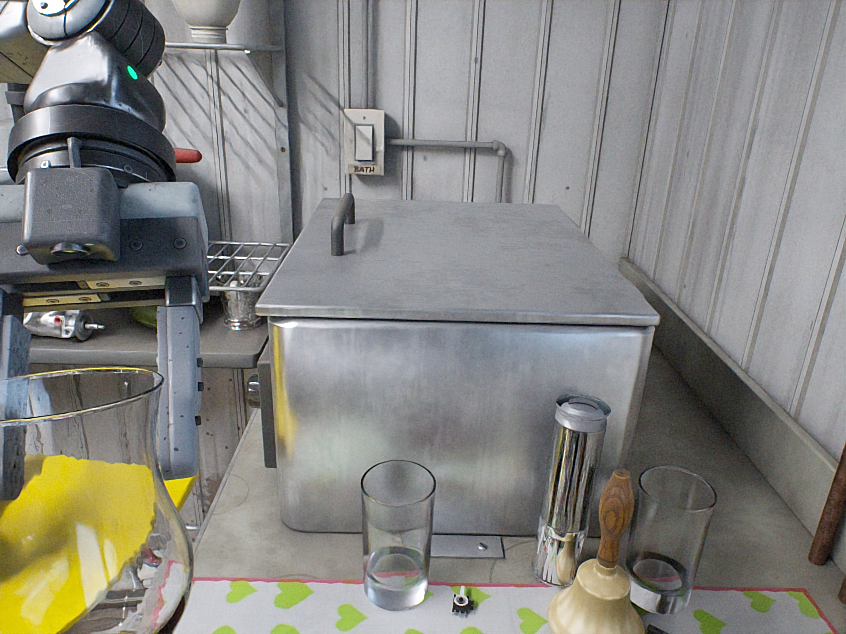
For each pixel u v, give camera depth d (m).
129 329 1.205
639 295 0.619
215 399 1.440
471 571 0.616
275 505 0.695
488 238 0.792
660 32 1.163
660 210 1.170
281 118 1.188
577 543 0.583
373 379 0.589
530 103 1.210
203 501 1.545
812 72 0.726
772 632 0.560
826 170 0.705
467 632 0.549
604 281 0.655
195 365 0.223
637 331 0.580
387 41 1.166
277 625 0.549
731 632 0.559
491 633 0.550
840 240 0.671
